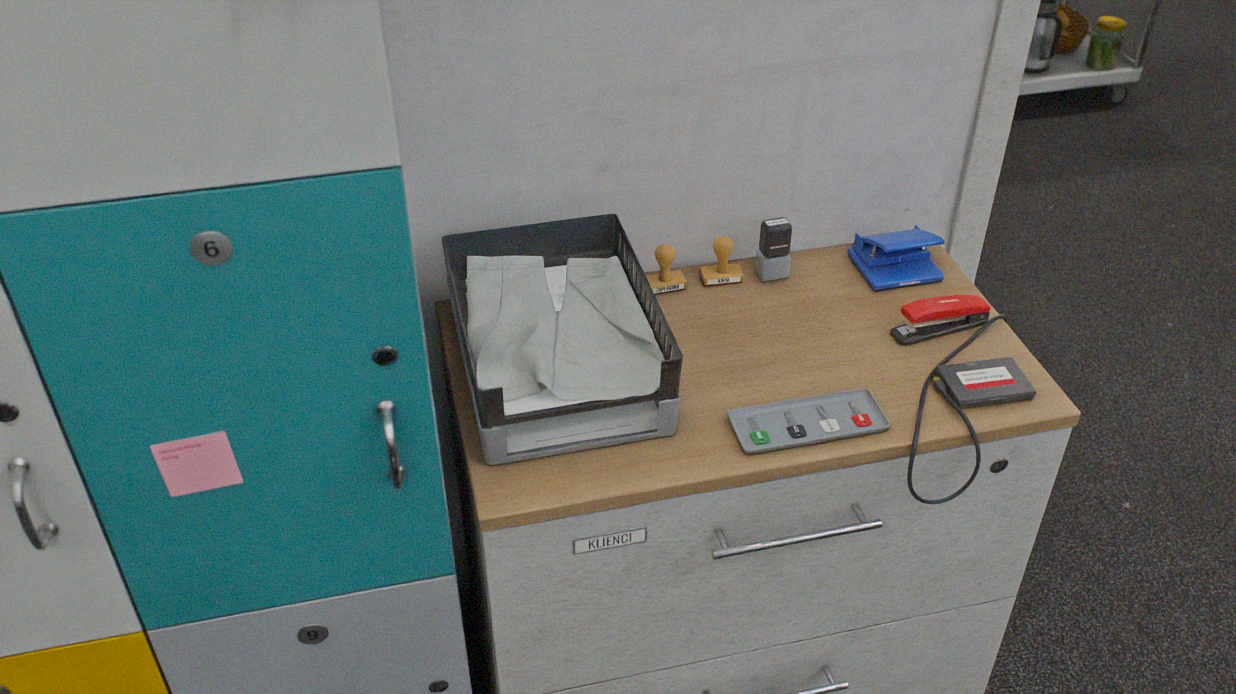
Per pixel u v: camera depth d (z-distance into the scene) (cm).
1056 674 209.2
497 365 148.2
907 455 149.3
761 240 173.0
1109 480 247.8
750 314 169.4
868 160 176.5
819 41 161.9
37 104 95.7
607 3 150.9
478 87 153.8
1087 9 448.4
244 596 136.5
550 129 160.2
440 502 134.8
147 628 135.9
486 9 147.5
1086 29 385.1
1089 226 326.6
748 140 169.1
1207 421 262.6
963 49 168.4
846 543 158.2
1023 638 215.4
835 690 172.2
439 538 138.5
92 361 112.0
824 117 169.8
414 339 119.6
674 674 167.3
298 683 148.5
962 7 164.0
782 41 160.5
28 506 120.8
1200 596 223.3
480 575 160.6
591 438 147.9
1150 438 258.1
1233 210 333.4
